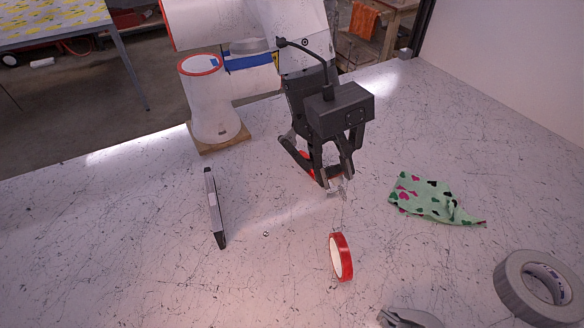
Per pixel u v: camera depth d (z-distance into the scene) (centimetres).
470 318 53.4
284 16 32.5
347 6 379.6
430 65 116.4
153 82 260.4
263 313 54.6
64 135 212.6
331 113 30.1
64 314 55.2
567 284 52.7
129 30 304.8
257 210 70.5
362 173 78.0
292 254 62.6
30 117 228.4
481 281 57.9
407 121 92.6
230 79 74.6
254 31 42.6
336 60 224.4
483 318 53.3
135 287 58.4
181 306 55.8
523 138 86.1
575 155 81.0
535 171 77.3
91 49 306.0
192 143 87.5
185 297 56.9
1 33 167.3
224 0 38.7
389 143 85.8
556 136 86.4
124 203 72.7
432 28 111.1
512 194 72.3
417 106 97.9
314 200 72.2
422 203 70.3
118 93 249.3
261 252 63.0
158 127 216.8
